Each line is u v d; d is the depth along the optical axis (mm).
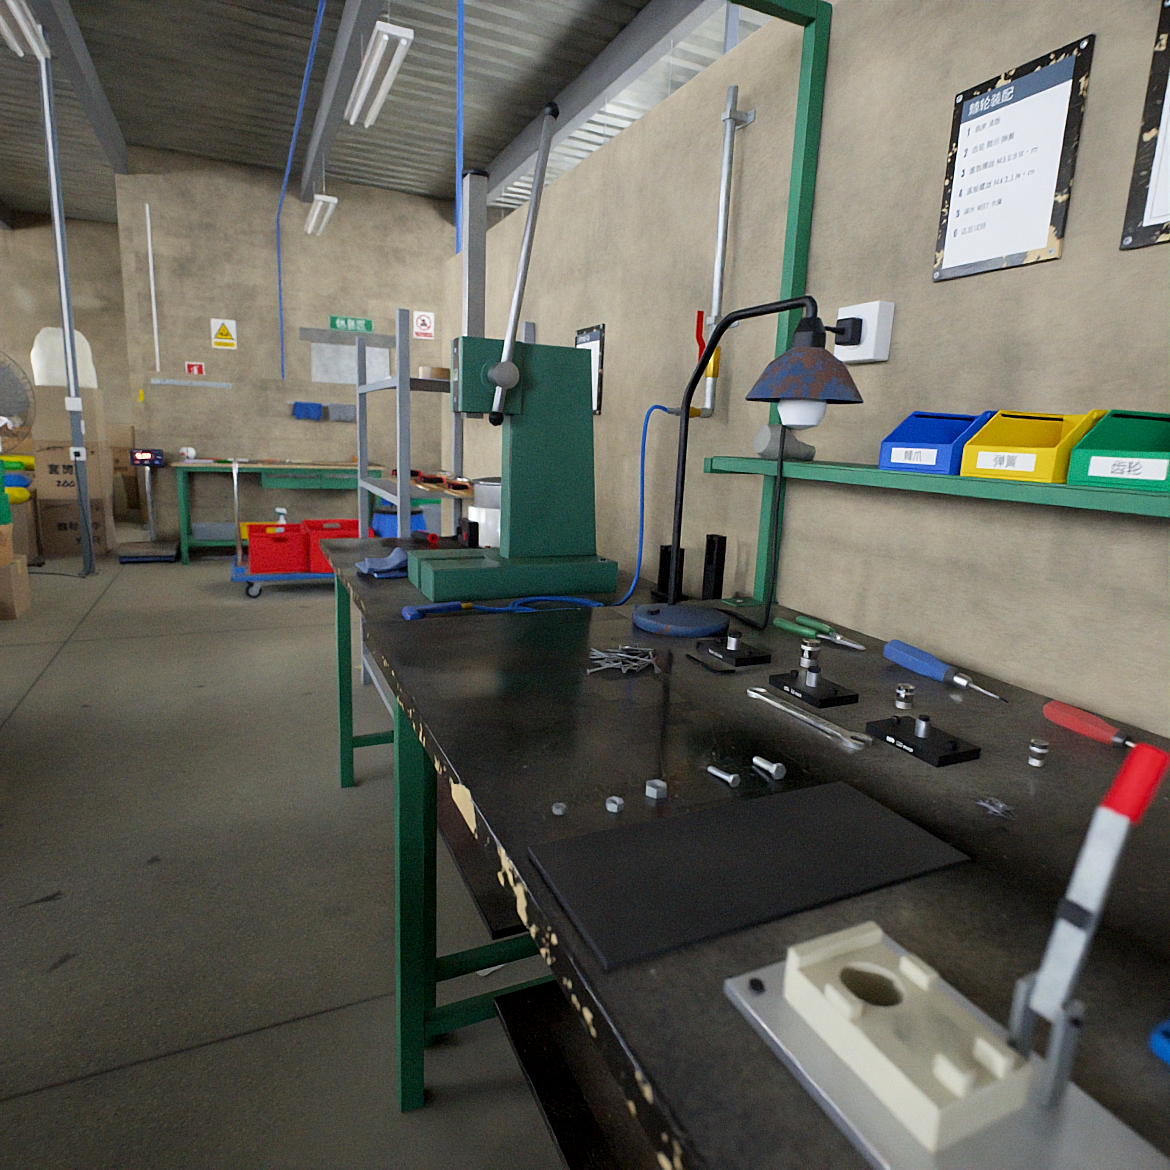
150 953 1601
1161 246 791
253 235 8001
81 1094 1263
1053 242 886
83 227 10326
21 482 5916
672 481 1705
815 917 474
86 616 4216
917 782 670
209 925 1697
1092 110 848
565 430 1626
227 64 5625
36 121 6895
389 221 8537
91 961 1570
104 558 5915
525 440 1592
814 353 874
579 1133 1040
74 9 4946
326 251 8326
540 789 627
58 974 1530
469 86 5819
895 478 915
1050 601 917
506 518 1620
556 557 1670
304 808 2227
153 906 1754
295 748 2632
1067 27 868
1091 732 782
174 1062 1333
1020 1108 333
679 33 4406
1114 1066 367
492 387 1507
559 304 2248
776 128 1332
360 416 3076
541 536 1651
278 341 8301
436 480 2792
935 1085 317
